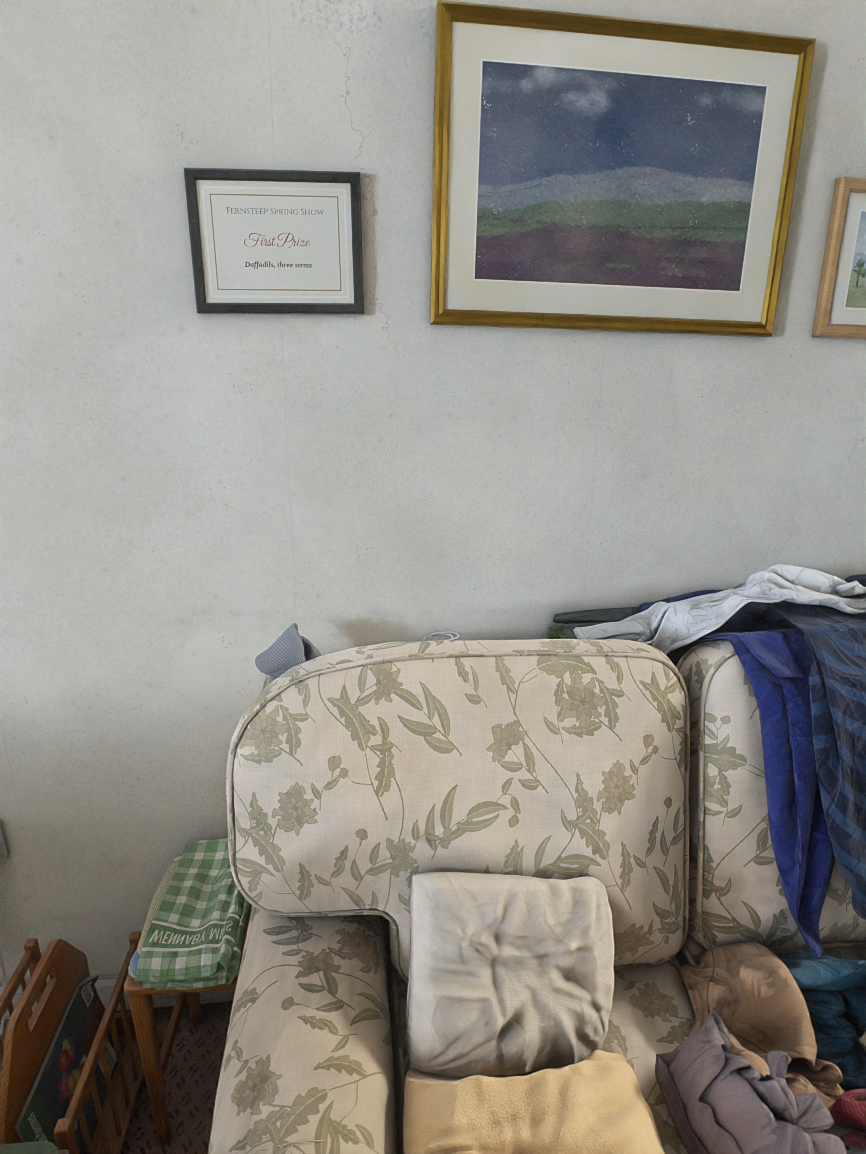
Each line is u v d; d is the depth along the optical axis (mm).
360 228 1051
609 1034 898
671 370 1190
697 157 1081
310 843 873
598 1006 823
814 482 1286
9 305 1037
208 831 1352
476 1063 779
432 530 1224
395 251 1081
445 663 933
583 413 1194
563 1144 656
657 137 1065
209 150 1008
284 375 1116
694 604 1093
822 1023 858
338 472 1173
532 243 1090
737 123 1072
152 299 1059
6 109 962
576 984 821
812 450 1266
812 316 1191
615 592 1304
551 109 1036
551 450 1207
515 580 1272
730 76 1051
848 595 1077
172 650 1232
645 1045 883
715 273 1138
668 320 1146
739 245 1129
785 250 1152
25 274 1027
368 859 885
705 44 1032
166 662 1238
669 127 1063
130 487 1139
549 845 899
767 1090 691
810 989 900
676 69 1039
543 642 996
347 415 1147
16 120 967
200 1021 1414
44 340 1057
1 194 992
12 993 1169
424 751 899
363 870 892
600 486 1238
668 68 1037
